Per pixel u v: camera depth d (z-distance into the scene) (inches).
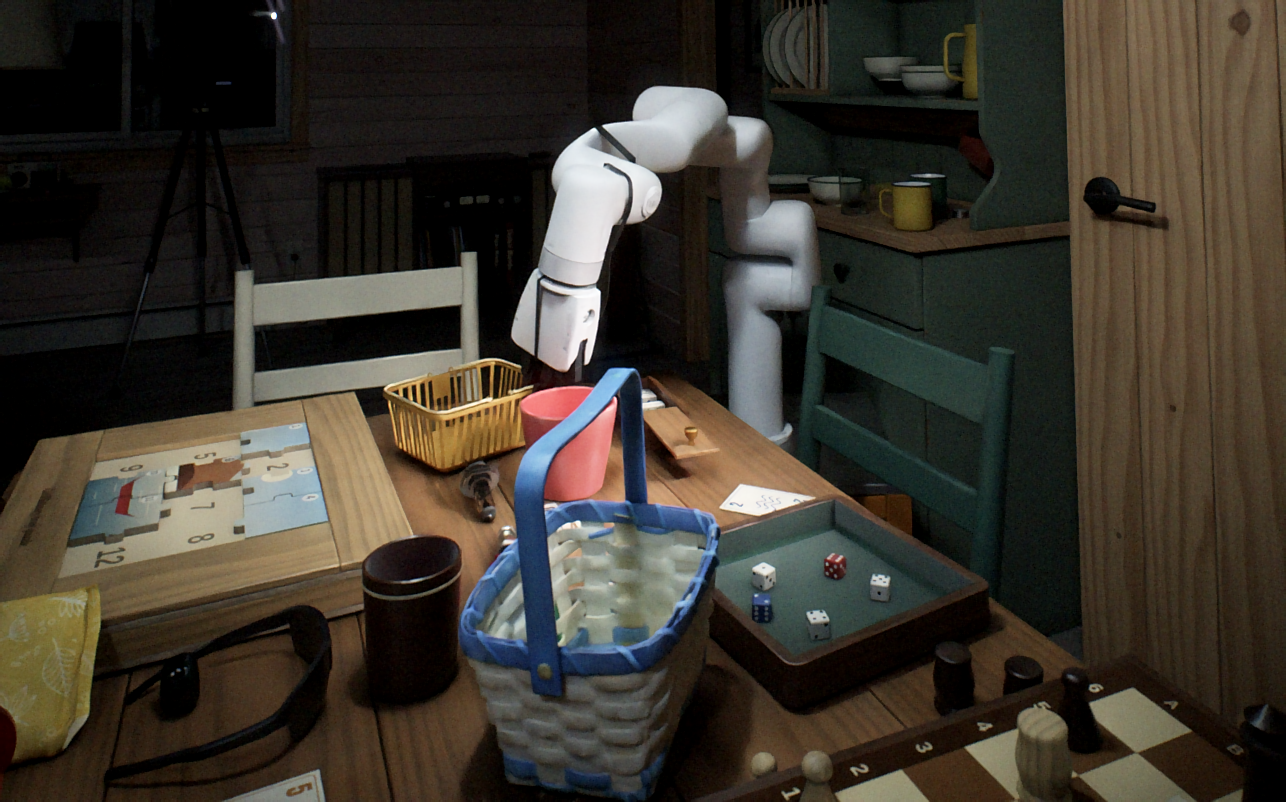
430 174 171.96
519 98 197.57
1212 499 60.05
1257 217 58.25
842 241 84.52
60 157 162.64
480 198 175.90
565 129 201.31
